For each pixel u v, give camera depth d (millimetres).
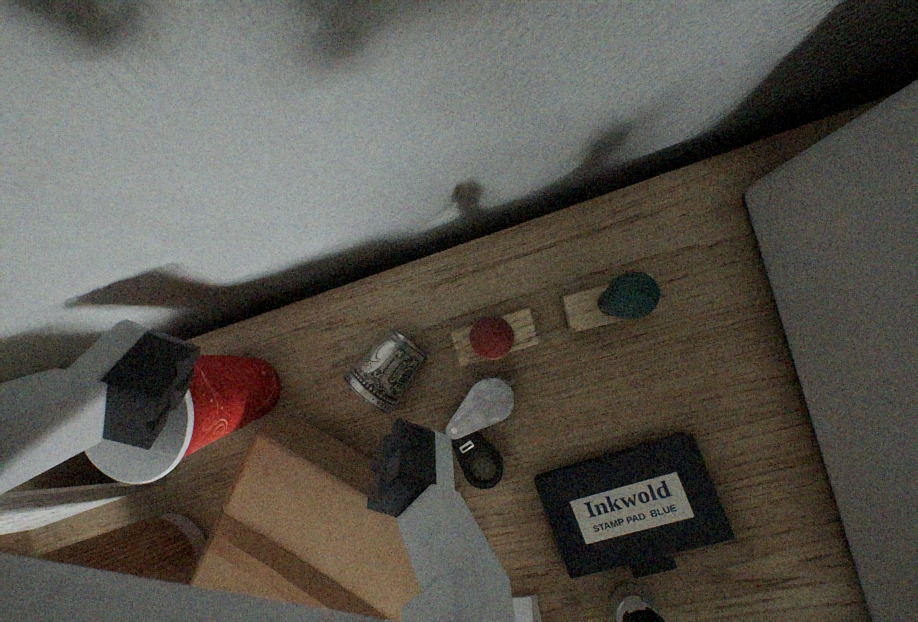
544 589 279
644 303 201
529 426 280
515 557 283
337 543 251
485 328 217
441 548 84
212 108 121
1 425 55
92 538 281
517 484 282
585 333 272
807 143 246
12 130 108
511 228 282
